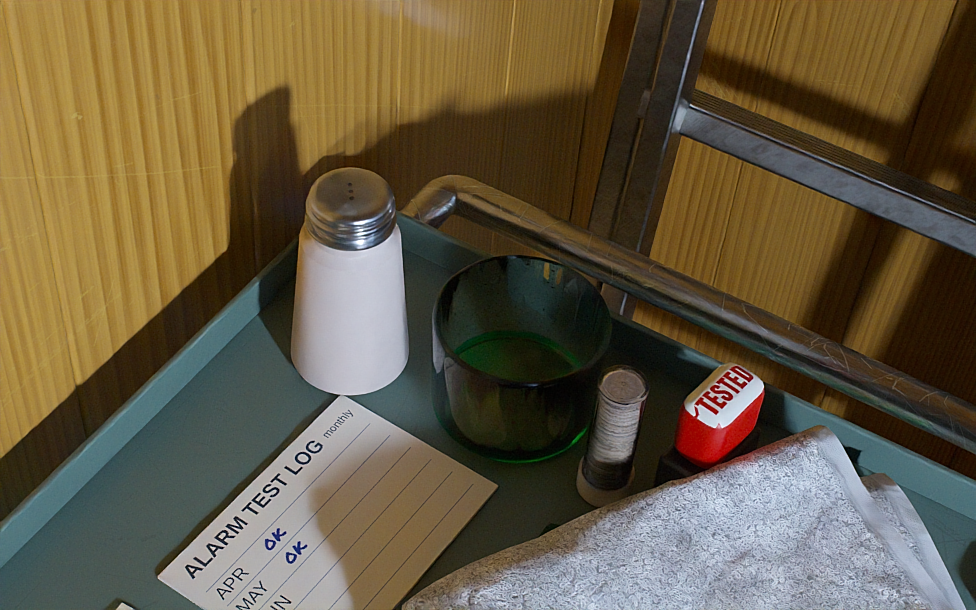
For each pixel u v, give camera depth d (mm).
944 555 690
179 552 667
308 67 780
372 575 662
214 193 750
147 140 680
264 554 667
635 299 1202
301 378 741
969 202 1093
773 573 638
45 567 658
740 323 779
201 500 687
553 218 820
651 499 650
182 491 690
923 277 1366
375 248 680
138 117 667
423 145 947
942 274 1352
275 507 684
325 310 695
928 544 665
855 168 1072
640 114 1118
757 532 649
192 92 696
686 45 1050
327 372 719
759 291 1481
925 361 1423
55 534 670
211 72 703
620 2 1157
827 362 763
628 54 1120
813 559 644
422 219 817
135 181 685
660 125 1090
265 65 742
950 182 1290
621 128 1151
